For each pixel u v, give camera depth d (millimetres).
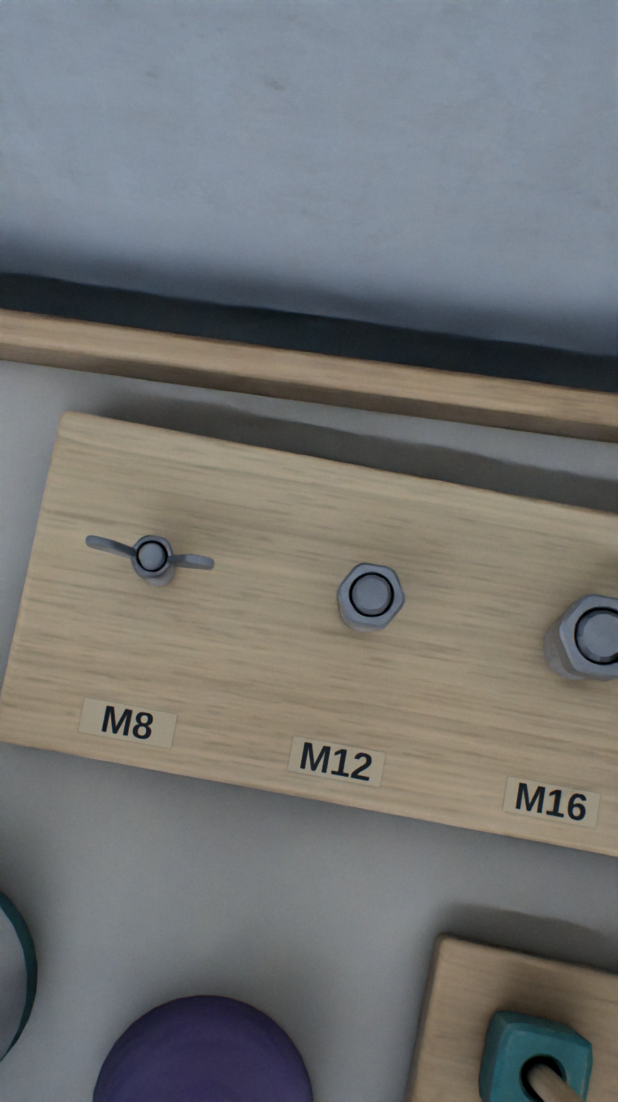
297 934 489
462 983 468
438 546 481
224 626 475
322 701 473
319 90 367
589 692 476
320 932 489
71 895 488
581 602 440
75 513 479
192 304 544
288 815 494
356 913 491
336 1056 484
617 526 484
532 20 324
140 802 493
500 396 494
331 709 473
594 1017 468
